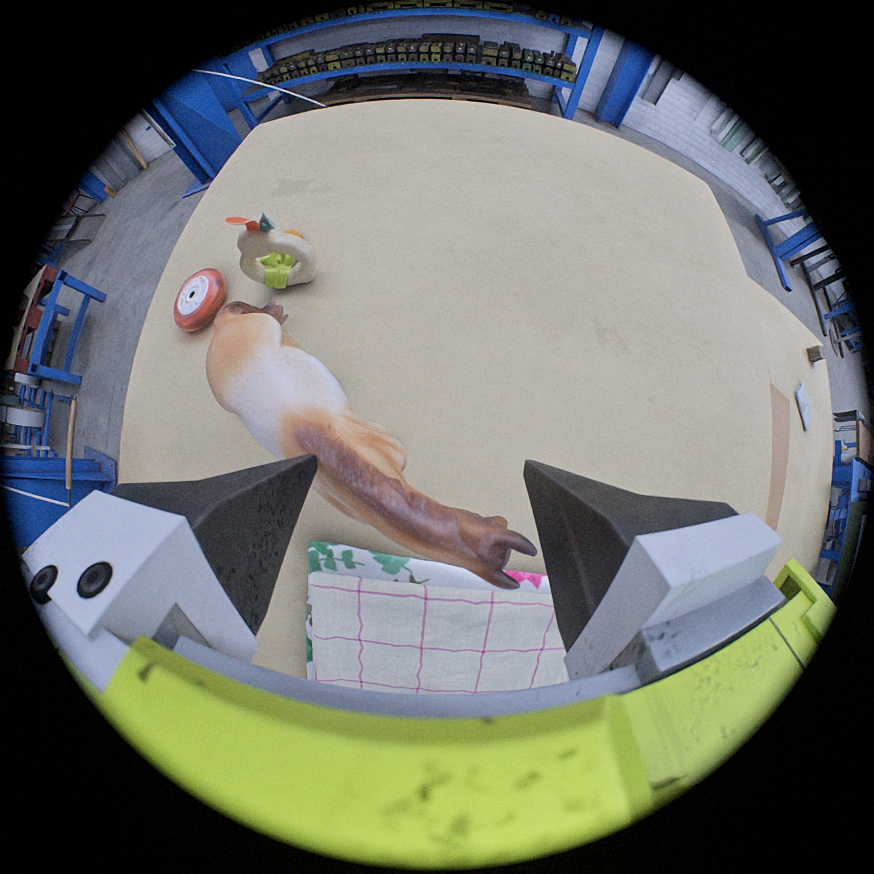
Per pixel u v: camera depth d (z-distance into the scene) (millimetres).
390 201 252
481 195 251
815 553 385
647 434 230
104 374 1169
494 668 201
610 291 241
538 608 200
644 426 231
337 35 716
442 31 754
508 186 252
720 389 232
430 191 252
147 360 245
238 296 246
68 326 1235
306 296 244
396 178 255
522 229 247
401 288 243
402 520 80
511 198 250
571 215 249
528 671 200
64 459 837
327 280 245
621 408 233
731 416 230
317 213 253
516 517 227
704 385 233
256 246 174
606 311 239
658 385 234
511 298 241
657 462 228
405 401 235
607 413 232
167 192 1296
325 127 269
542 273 243
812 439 417
